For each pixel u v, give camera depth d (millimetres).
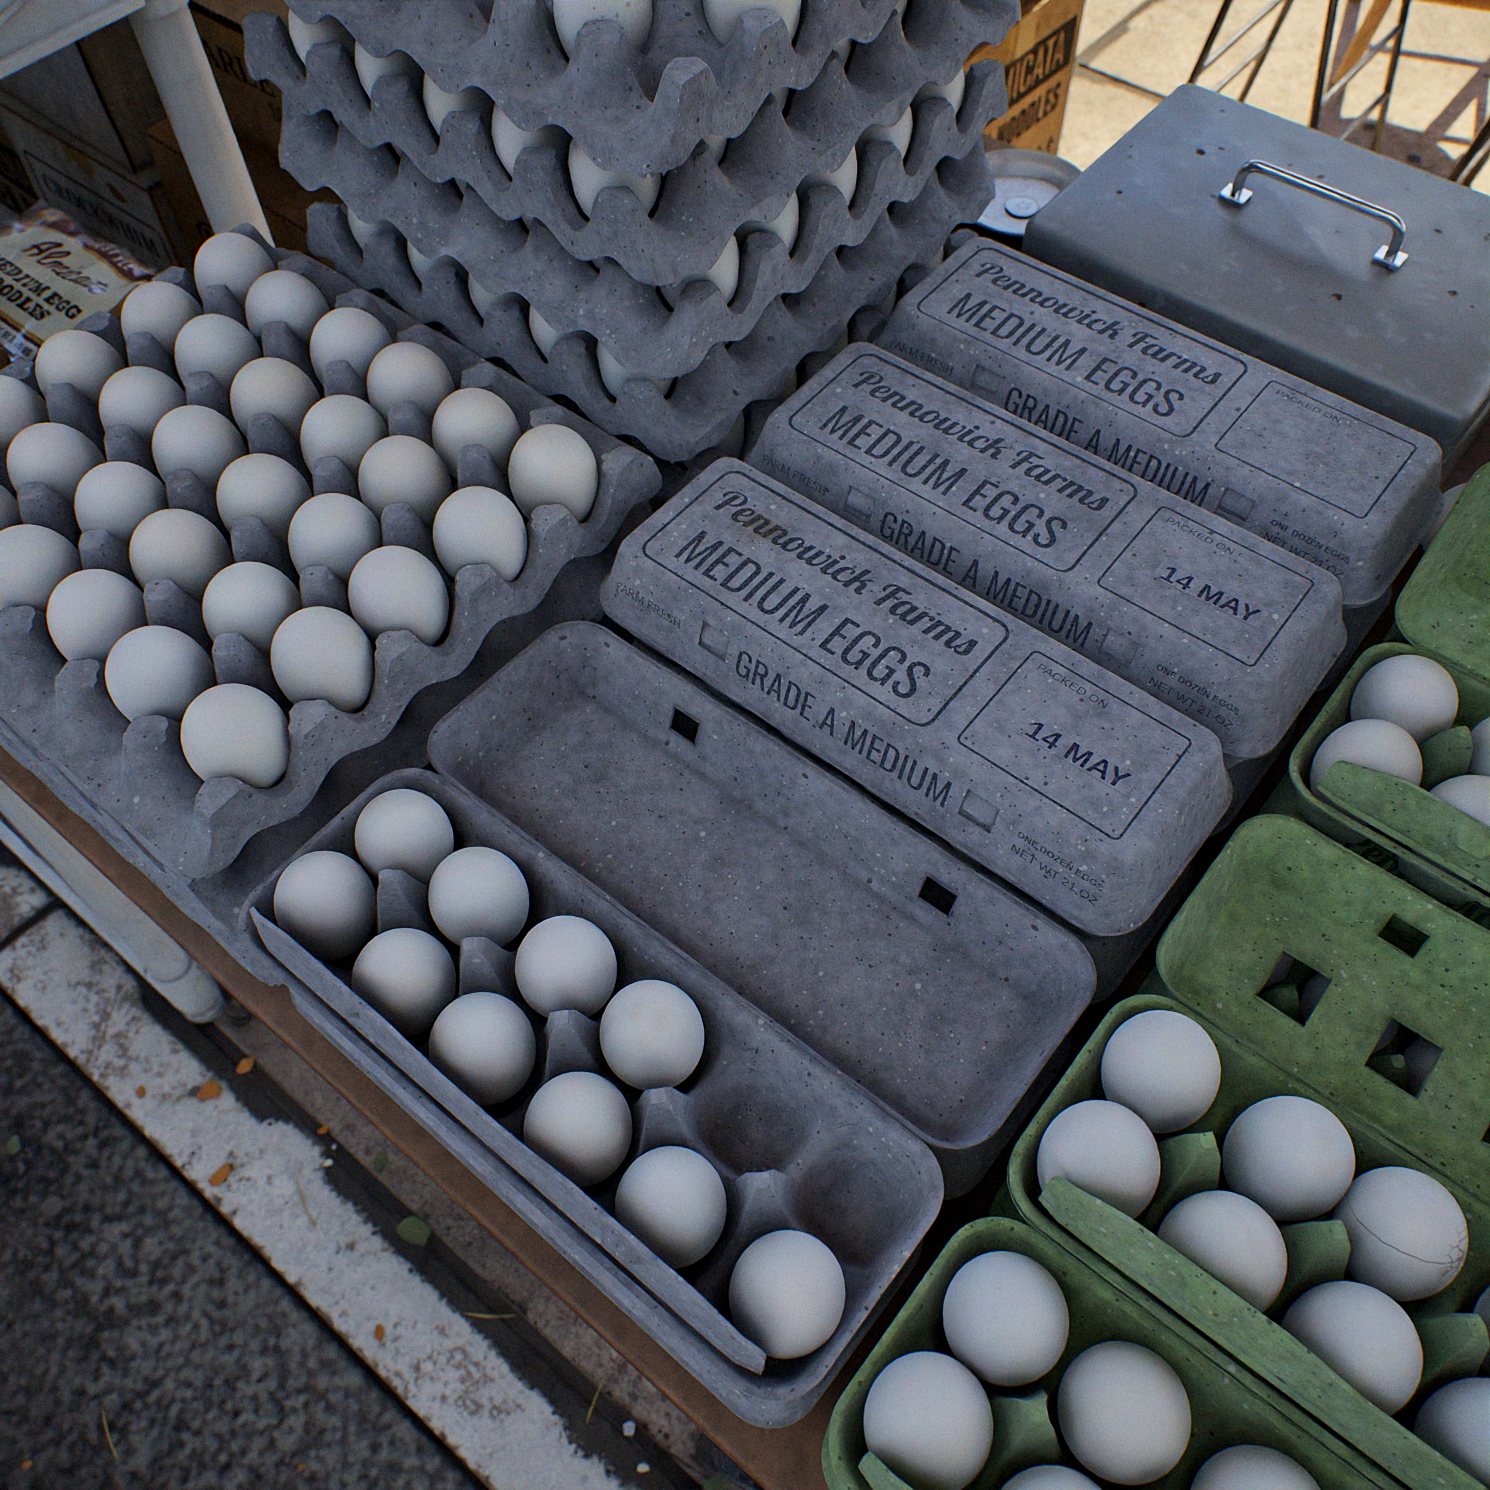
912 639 592
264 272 727
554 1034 509
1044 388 686
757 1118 545
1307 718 733
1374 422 664
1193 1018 525
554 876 570
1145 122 877
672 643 631
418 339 695
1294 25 2497
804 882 603
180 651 570
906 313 717
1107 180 842
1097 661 615
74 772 580
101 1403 1228
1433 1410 440
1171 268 793
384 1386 1237
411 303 754
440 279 723
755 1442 541
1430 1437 436
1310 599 602
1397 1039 612
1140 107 2357
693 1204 473
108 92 1228
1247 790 665
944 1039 560
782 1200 491
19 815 1084
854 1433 465
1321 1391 432
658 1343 530
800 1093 531
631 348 646
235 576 584
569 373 694
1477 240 802
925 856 579
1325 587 605
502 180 628
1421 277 784
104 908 1221
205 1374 1240
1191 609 599
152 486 630
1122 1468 431
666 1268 450
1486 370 738
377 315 719
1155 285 789
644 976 558
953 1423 429
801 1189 516
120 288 1031
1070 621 615
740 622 600
